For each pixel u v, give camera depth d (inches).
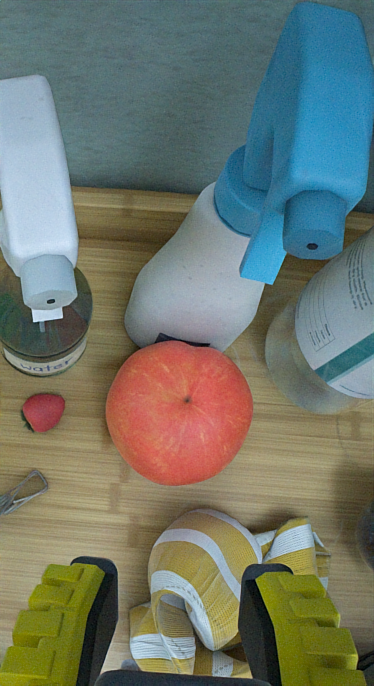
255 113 7.20
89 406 14.56
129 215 13.72
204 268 9.94
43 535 14.21
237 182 7.79
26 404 13.93
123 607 13.76
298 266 14.52
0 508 13.81
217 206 8.44
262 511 13.73
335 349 10.75
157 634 11.91
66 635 5.09
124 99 10.59
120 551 13.96
